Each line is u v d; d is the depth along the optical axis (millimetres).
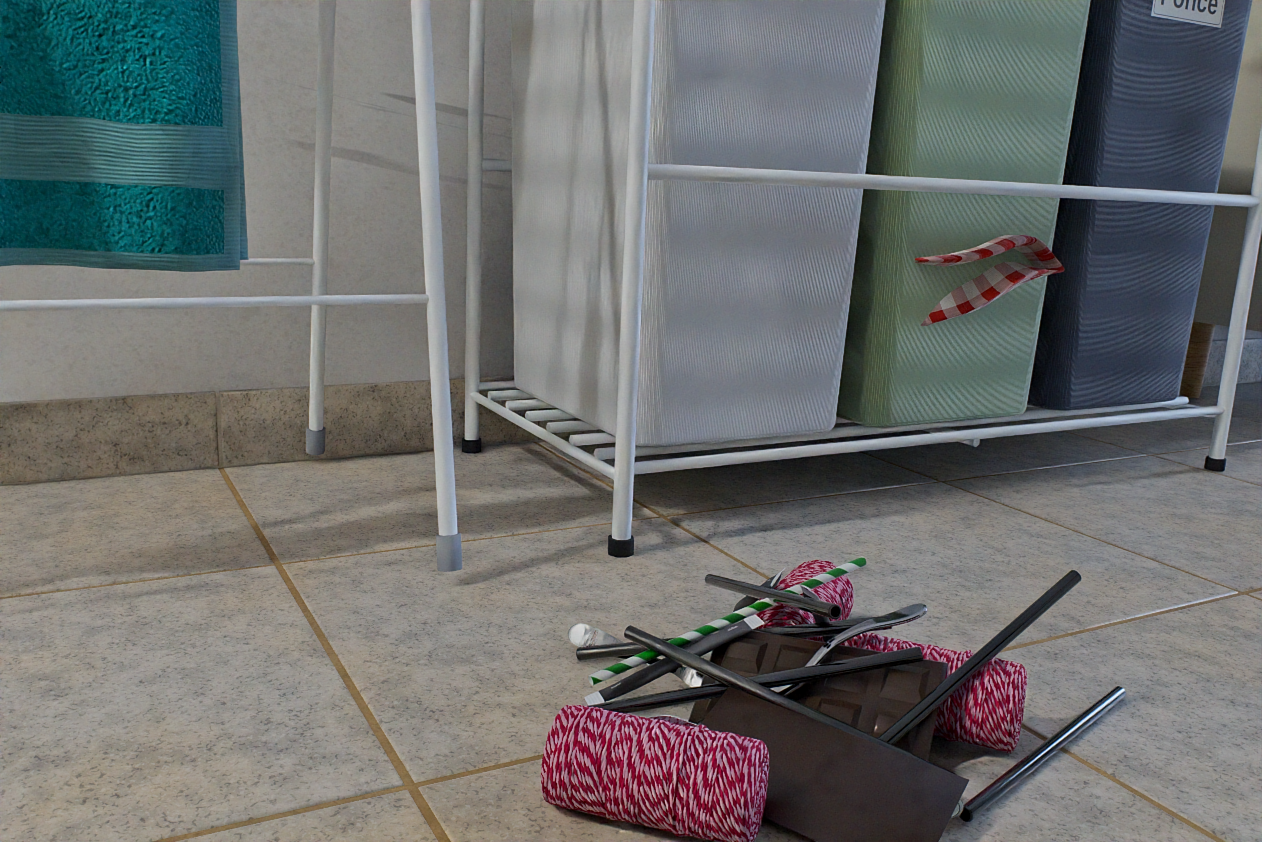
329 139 981
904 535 958
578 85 940
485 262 1164
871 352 1011
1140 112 1089
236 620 721
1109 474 1198
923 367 1029
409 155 1102
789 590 661
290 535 889
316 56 1040
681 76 840
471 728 597
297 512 947
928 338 1023
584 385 983
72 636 685
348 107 1064
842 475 1145
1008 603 811
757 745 497
